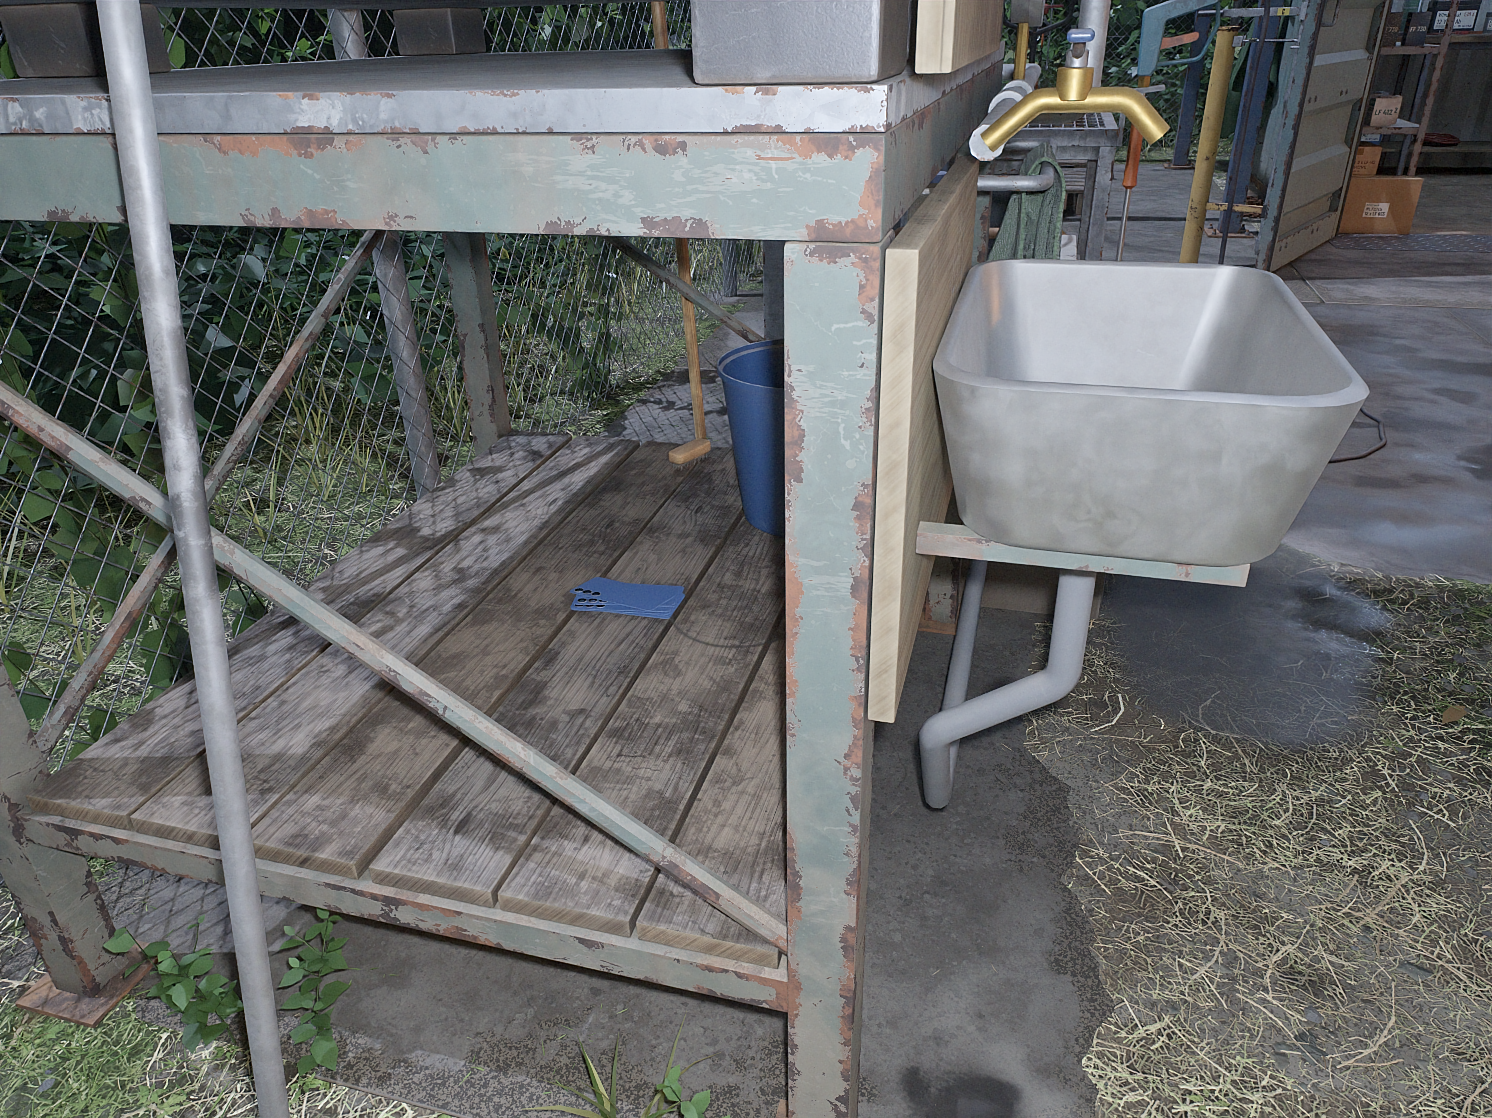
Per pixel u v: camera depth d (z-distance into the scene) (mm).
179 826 1078
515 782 1127
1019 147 1599
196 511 691
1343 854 1439
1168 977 1263
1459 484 2523
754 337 1866
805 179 593
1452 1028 1190
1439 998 1227
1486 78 7159
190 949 1335
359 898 1029
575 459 1971
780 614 1449
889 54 585
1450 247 4991
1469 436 2801
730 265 4406
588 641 1383
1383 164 7491
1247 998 1233
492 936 997
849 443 659
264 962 804
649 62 1041
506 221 656
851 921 848
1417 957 1280
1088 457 670
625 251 1859
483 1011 1239
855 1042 944
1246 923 1335
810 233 606
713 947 932
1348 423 633
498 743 899
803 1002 909
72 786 1140
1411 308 4013
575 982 1273
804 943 875
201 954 1127
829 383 645
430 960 1309
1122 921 1337
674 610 1445
